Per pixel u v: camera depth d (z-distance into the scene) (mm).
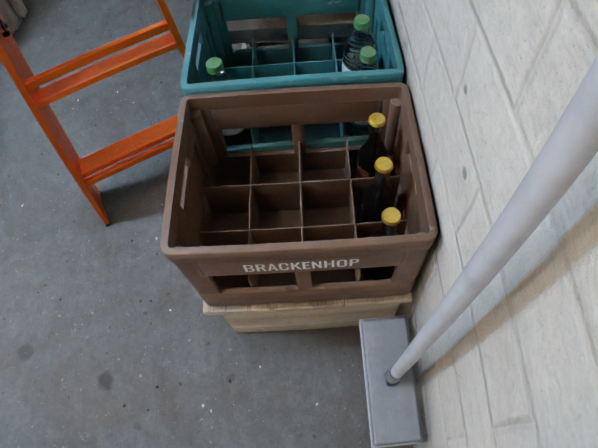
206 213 914
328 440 998
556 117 323
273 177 1027
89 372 1072
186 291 1200
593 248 282
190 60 860
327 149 982
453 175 601
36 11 1886
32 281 1203
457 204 590
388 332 918
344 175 1028
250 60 1168
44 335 1120
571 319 310
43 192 1366
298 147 937
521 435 394
